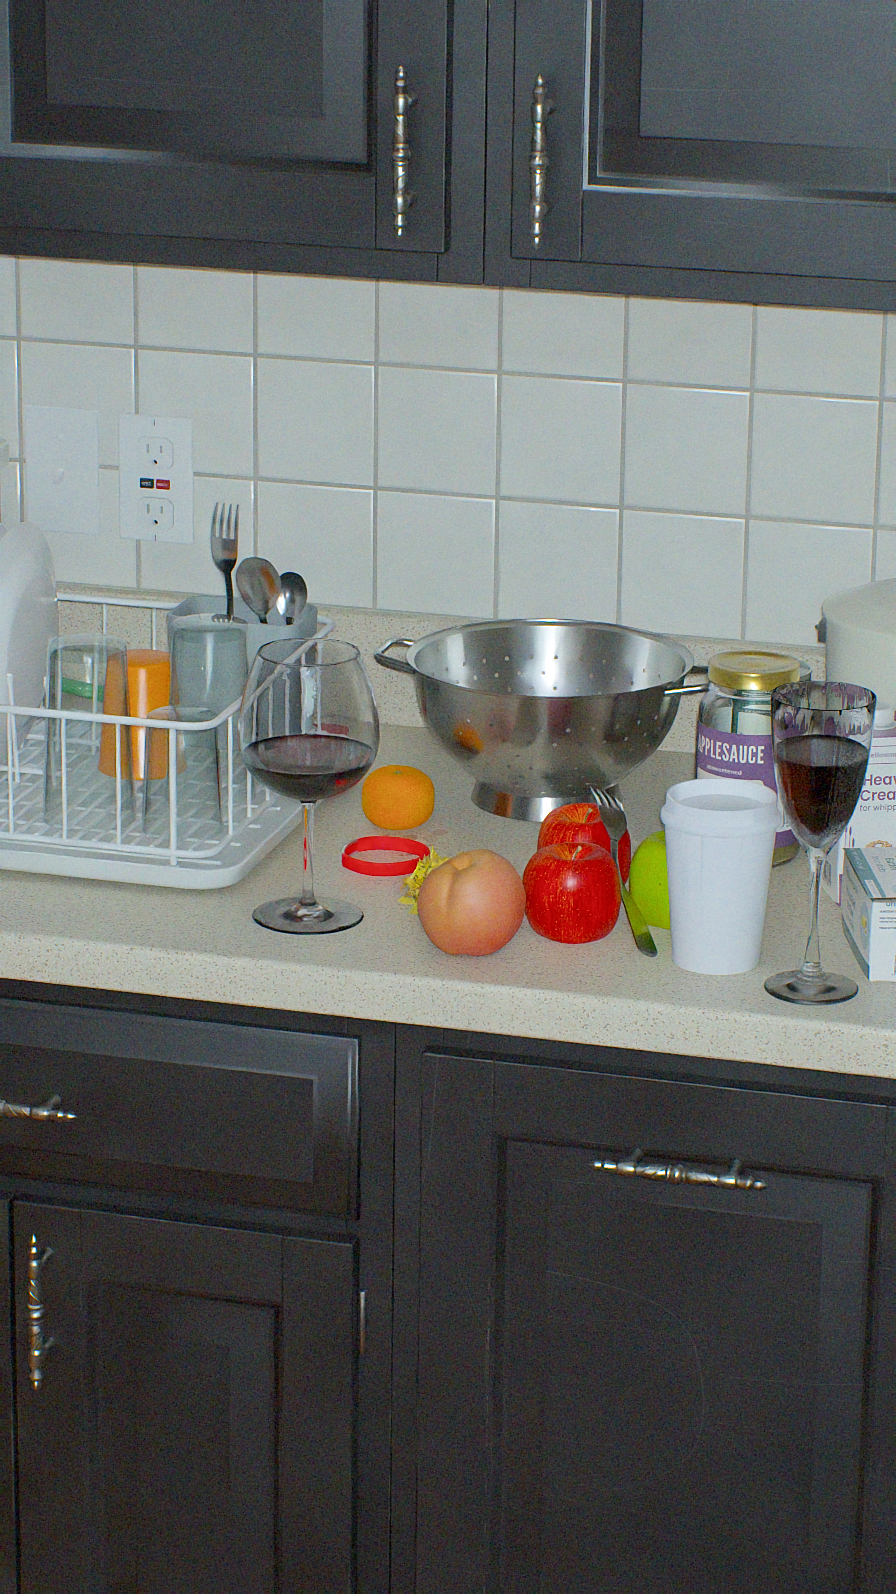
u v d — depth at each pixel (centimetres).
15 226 323.6
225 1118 308.4
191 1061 307.9
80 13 317.1
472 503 354.2
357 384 353.9
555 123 309.1
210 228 319.2
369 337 352.3
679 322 344.3
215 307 355.4
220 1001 304.0
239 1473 317.7
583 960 303.0
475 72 311.7
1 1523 324.6
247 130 316.5
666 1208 300.7
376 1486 316.5
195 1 314.3
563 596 354.3
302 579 340.8
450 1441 311.2
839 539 346.0
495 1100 301.8
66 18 317.6
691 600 351.2
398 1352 312.5
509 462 352.1
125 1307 316.4
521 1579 313.7
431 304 349.9
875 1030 290.4
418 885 311.4
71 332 359.8
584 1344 305.9
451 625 356.2
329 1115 306.3
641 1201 301.1
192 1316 315.0
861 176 304.5
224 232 318.9
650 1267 302.5
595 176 310.2
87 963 306.1
